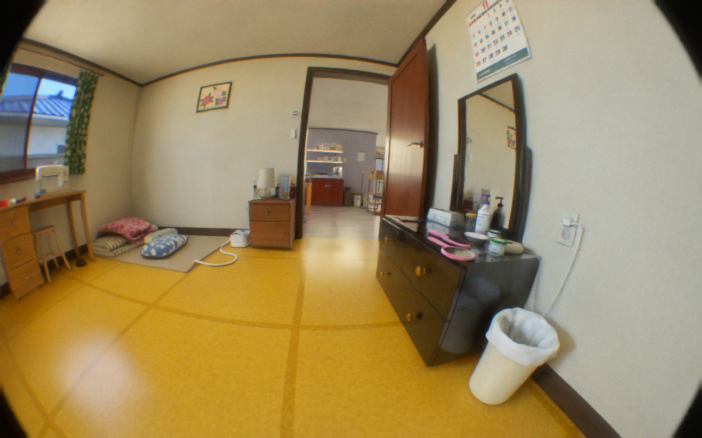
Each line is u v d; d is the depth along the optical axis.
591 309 0.309
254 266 1.482
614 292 0.234
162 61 1.111
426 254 0.707
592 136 0.292
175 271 1.177
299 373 0.611
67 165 0.574
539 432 0.231
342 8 0.986
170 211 1.976
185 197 1.977
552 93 0.400
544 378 0.404
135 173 1.728
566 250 0.450
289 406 0.464
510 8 0.359
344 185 5.912
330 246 2.123
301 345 0.761
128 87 1.138
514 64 0.523
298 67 1.798
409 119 1.540
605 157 0.261
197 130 1.799
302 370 0.628
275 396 0.493
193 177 1.938
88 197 0.992
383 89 2.663
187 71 1.510
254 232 1.776
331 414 0.455
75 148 0.641
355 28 1.267
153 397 0.304
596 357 0.230
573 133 0.367
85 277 0.662
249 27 1.096
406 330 0.816
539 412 0.304
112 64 0.638
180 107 1.658
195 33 0.924
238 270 1.378
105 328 0.434
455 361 0.664
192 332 0.678
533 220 0.615
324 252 1.933
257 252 1.782
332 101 3.320
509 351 0.380
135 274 0.974
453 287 0.531
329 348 0.762
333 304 1.100
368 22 1.164
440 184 1.368
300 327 0.878
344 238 2.458
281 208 1.760
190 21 0.738
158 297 0.832
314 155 5.573
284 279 1.336
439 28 0.994
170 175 1.866
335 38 1.441
